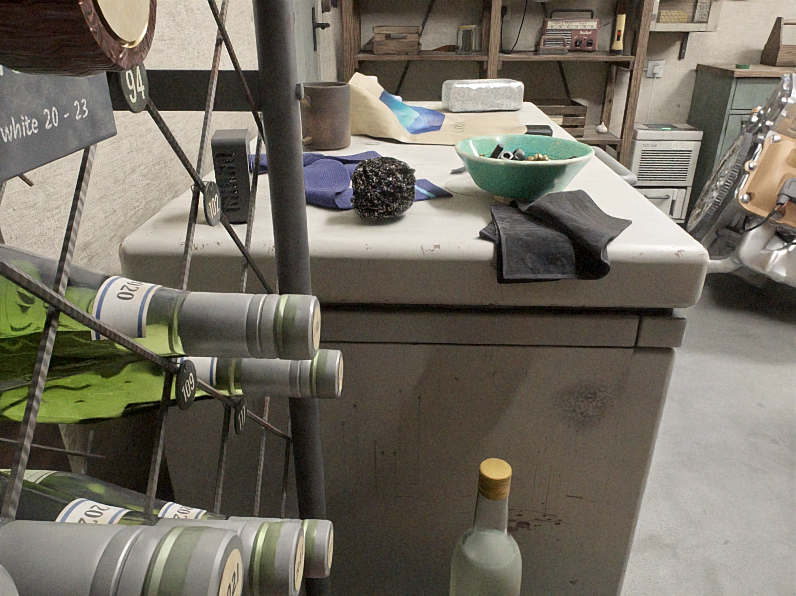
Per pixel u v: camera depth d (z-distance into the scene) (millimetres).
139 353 252
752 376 1964
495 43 2796
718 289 2576
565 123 2971
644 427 673
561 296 604
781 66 3010
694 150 3058
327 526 337
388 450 701
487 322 624
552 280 582
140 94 242
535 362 643
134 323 265
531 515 736
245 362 363
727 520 1409
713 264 2256
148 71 422
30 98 166
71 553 145
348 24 2784
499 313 623
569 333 626
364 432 691
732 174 2257
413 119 1152
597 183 797
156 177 925
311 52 2232
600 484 711
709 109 3074
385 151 976
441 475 714
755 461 1594
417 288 606
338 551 773
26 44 87
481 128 1120
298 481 568
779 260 2125
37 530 152
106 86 206
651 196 3130
